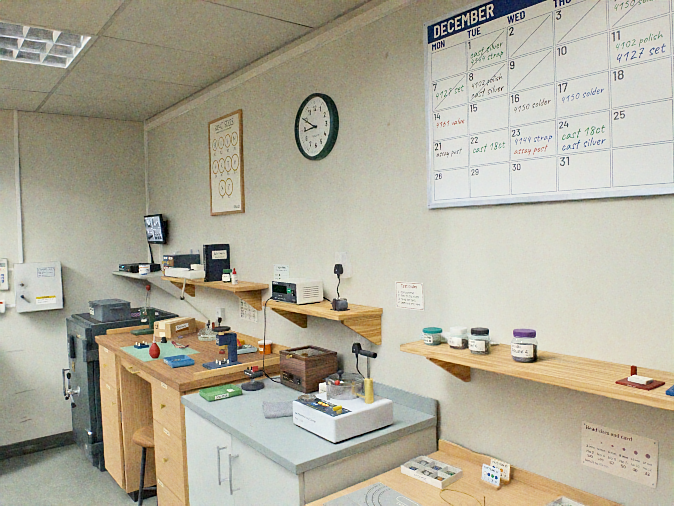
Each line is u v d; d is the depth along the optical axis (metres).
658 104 1.301
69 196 3.976
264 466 1.711
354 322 2.075
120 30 2.360
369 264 2.206
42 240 3.865
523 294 1.645
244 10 2.195
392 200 2.084
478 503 1.517
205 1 2.095
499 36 1.655
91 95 3.441
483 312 1.767
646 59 1.317
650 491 1.361
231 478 1.836
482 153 1.728
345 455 1.655
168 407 2.379
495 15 1.662
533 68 1.569
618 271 1.412
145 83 3.216
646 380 1.202
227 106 3.140
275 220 2.769
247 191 2.990
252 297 2.878
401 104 2.022
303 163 2.548
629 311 1.393
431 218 1.930
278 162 2.723
